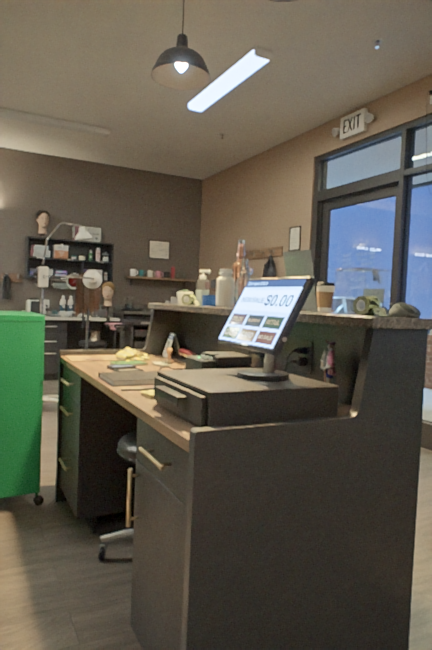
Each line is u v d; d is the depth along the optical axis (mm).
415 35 3348
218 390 1201
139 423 1476
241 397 1213
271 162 5879
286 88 4252
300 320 1551
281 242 5666
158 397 1437
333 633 1298
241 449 1139
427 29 3270
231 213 6734
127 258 7115
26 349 2459
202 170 7029
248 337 1404
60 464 2602
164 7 3148
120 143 5957
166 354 2693
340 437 1270
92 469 2253
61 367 2576
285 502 1204
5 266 6399
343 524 1292
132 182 7083
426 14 3105
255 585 1178
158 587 1315
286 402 1274
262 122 5072
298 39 3460
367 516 1329
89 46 3678
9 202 6377
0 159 6301
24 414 2473
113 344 6641
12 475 2462
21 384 2458
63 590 1827
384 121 4307
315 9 3102
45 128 5533
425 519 2581
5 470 2446
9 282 6330
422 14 3107
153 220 7256
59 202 6652
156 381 1454
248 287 1562
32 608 1714
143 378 1839
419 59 3666
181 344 2843
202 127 5291
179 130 5415
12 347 2428
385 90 4210
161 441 1314
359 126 4507
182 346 2830
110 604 1755
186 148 6044
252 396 1227
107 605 1749
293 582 1229
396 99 4191
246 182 6391
